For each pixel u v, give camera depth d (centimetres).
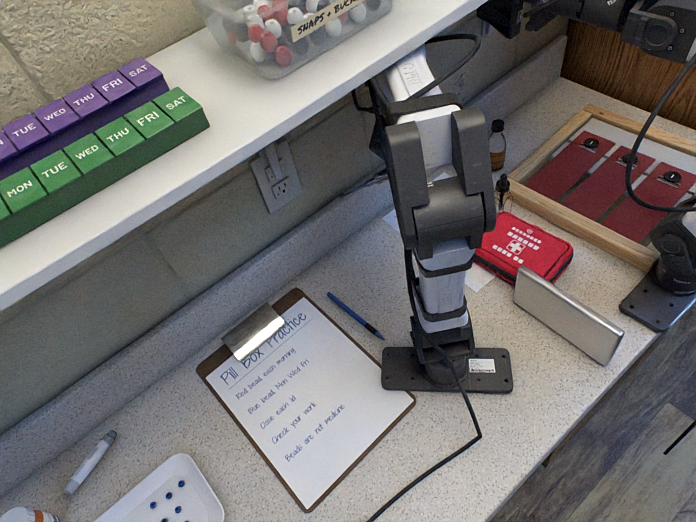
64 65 55.9
